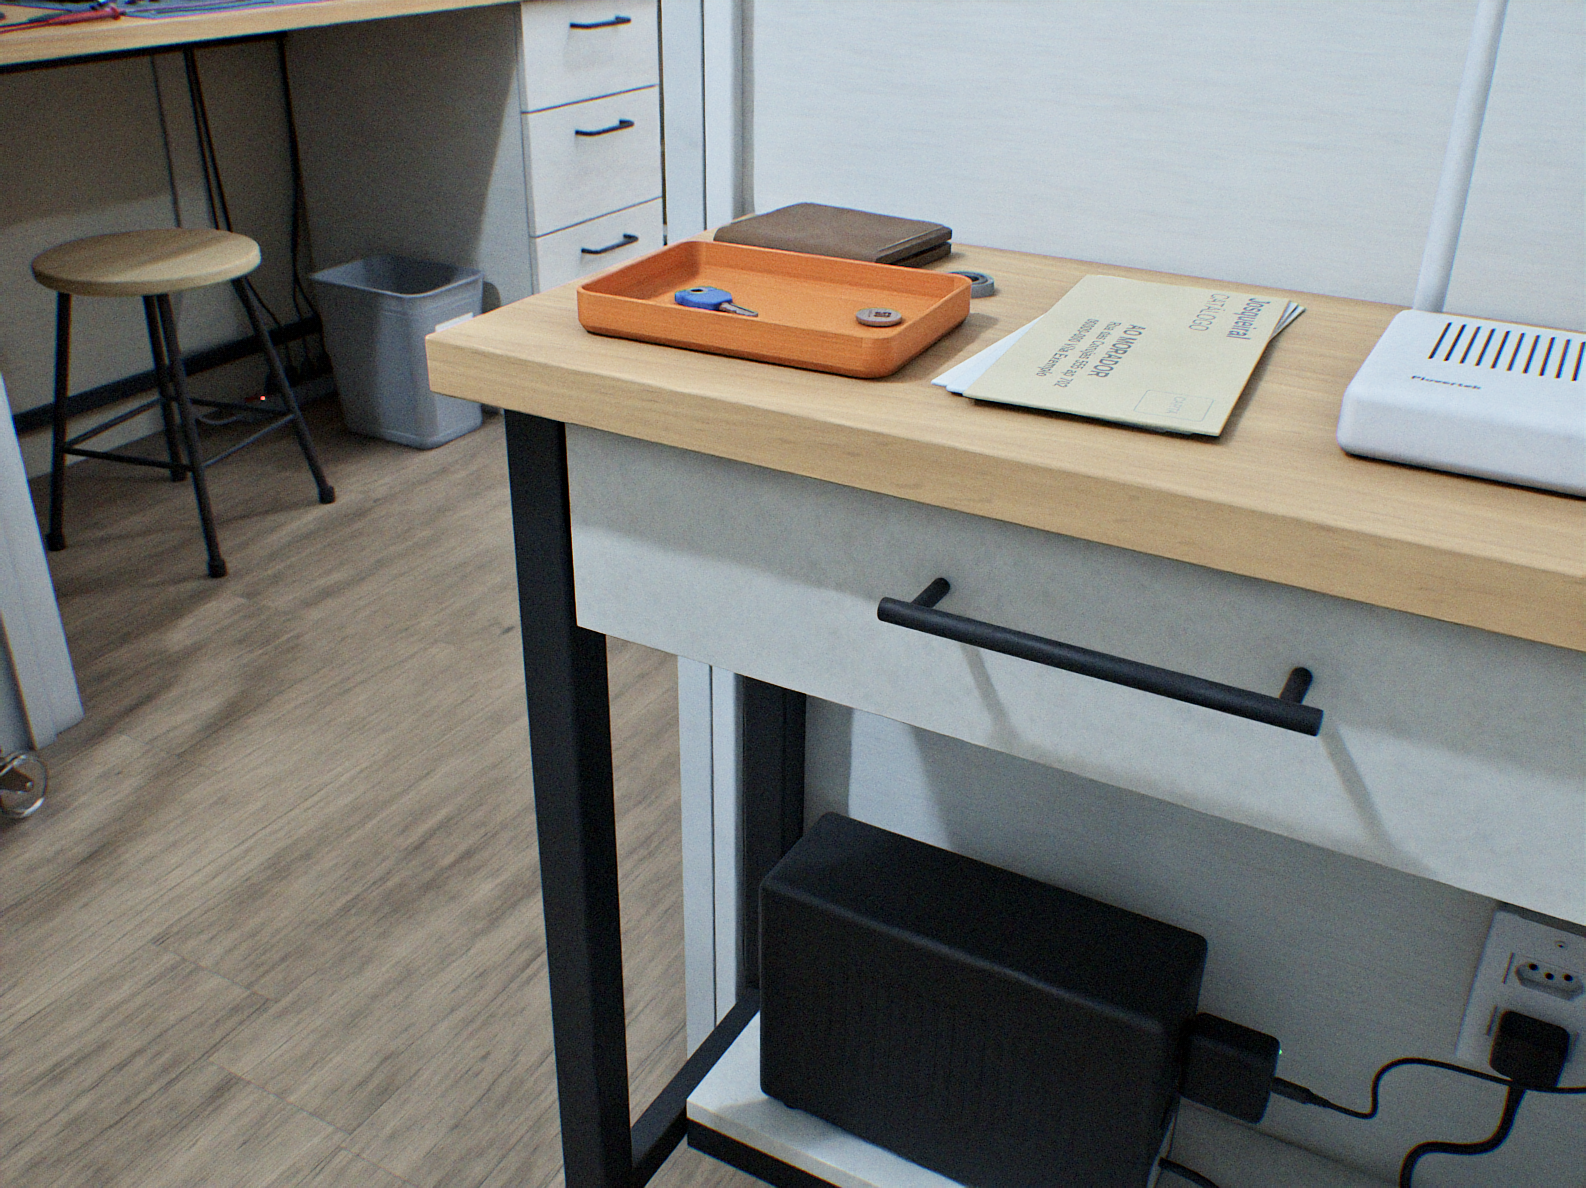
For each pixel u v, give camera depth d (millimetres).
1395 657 578
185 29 1932
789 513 695
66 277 2097
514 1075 1359
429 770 1800
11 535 1740
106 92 2544
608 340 721
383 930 1536
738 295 784
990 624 625
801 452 641
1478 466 569
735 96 935
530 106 2601
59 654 1836
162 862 1632
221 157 2783
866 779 1120
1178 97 814
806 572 704
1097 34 822
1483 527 536
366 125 2790
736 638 742
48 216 2503
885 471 624
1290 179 803
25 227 2471
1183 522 567
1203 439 612
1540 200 748
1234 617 605
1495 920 878
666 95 955
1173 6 797
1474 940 927
